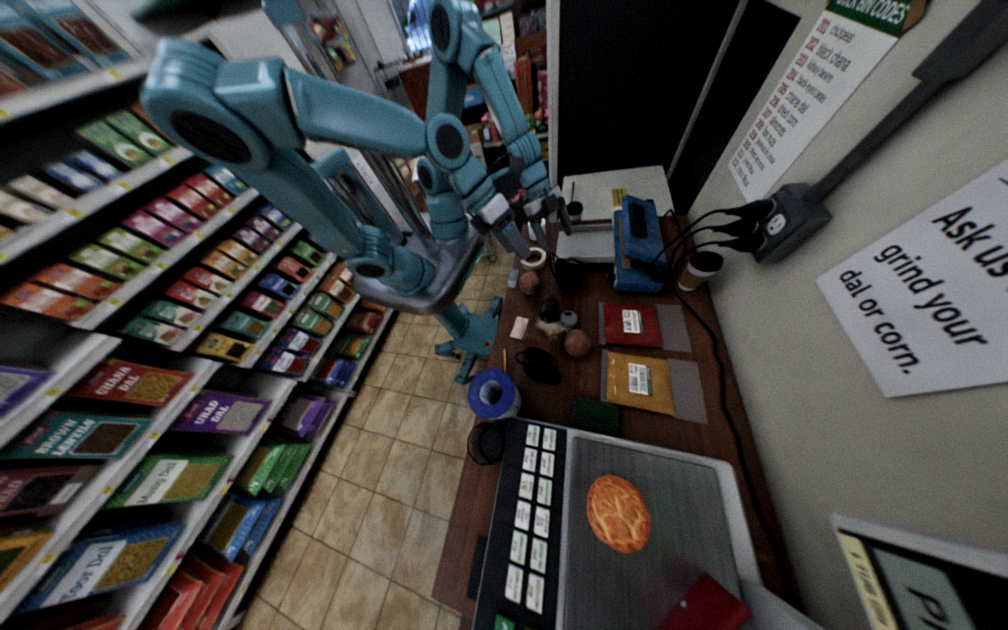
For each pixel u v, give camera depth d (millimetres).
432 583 1071
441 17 426
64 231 863
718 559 296
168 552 953
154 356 1077
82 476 810
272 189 332
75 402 878
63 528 744
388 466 1391
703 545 306
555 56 756
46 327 847
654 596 293
